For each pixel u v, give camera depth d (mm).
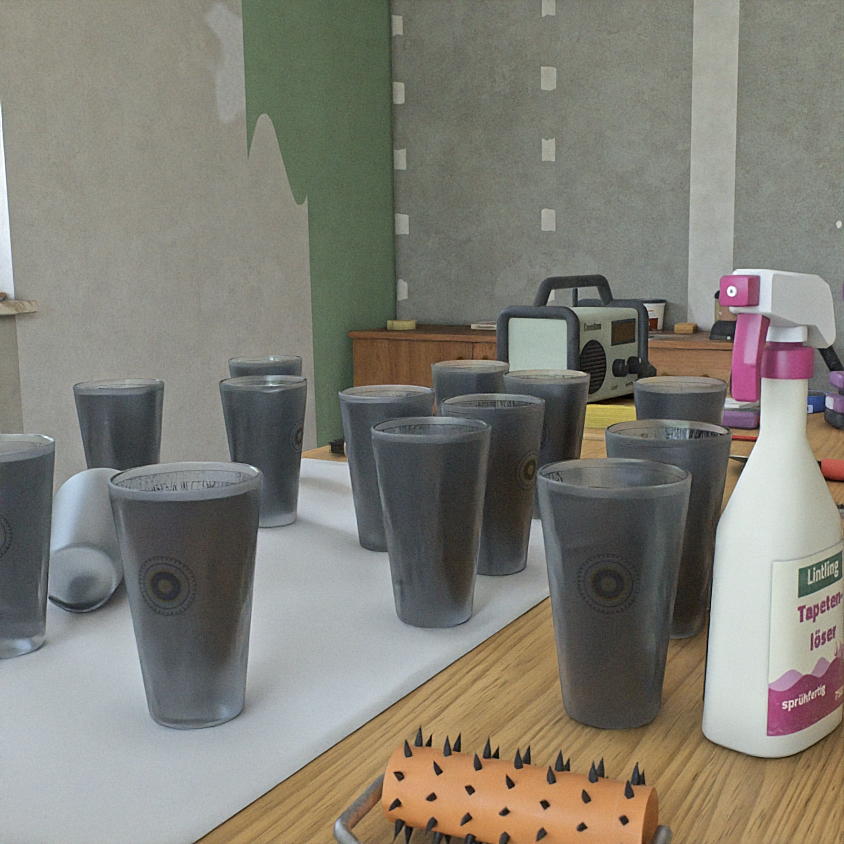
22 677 740
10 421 2848
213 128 3435
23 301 2802
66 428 3008
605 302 2019
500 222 4138
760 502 603
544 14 3940
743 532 603
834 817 546
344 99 4023
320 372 4001
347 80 4032
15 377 2853
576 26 3887
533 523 1127
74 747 634
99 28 3020
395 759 519
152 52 3194
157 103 3224
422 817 508
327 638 805
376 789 518
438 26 4155
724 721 618
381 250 4297
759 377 584
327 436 4064
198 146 3383
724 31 3637
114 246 3115
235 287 3571
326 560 1006
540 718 665
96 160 3040
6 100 2777
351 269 4129
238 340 3600
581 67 3899
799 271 3623
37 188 2875
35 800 573
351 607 873
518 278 4132
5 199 2801
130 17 3113
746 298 565
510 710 677
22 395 2875
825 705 625
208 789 582
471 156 4161
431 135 4233
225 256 3520
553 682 720
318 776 597
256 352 3683
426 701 693
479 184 4160
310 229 3896
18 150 2817
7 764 614
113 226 3108
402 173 4320
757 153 3639
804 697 608
